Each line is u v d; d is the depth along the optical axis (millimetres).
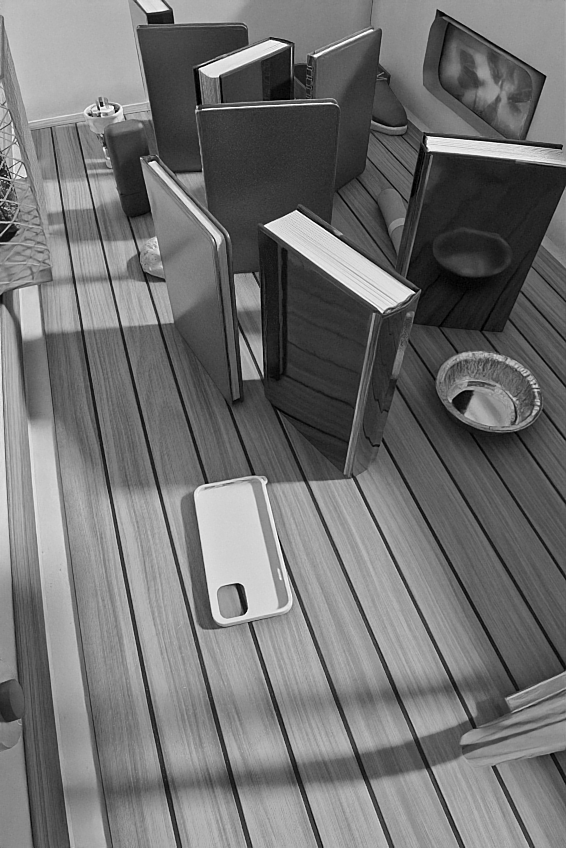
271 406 656
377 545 549
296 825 408
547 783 423
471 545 549
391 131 1063
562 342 723
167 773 429
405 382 679
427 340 723
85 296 777
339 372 491
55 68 1071
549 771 428
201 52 820
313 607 512
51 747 411
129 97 1163
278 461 609
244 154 659
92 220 892
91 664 480
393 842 401
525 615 506
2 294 660
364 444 548
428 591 521
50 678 456
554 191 561
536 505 576
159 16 836
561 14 722
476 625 501
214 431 634
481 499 580
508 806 414
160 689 468
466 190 578
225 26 792
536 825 406
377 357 440
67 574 536
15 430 563
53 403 659
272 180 691
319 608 511
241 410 652
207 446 621
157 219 586
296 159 672
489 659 482
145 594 518
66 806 413
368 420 513
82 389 672
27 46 1024
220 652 487
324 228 473
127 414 648
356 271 437
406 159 1013
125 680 472
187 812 413
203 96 714
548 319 750
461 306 705
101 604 513
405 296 418
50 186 959
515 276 656
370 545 549
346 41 762
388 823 409
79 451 617
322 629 499
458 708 458
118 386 675
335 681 472
